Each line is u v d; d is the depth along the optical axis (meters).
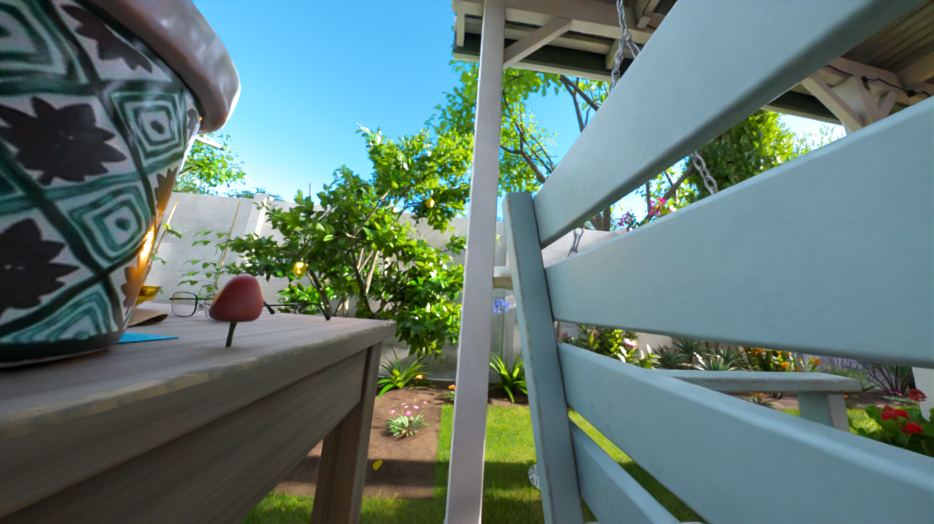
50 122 0.085
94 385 0.080
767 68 0.086
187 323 0.240
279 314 0.438
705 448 0.124
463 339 0.722
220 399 0.115
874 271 0.067
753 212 0.096
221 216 2.677
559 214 0.270
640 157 0.152
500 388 2.317
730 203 0.104
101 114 0.098
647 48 0.137
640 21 1.074
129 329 0.182
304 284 2.602
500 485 1.034
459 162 1.643
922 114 0.056
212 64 0.132
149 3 0.101
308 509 0.838
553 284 0.303
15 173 0.078
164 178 0.130
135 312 0.206
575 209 0.235
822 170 0.076
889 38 1.131
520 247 0.327
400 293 1.667
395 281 1.646
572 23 1.093
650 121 0.141
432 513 0.866
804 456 0.085
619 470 0.215
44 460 0.061
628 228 2.887
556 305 0.300
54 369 0.089
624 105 0.160
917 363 0.060
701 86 0.111
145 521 0.106
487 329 0.734
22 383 0.074
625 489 0.194
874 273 0.067
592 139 0.198
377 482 1.001
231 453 0.152
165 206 0.139
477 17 1.254
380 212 1.545
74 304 0.095
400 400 1.892
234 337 0.190
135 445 0.082
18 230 0.079
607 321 0.201
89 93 0.094
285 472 0.209
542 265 0.324
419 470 1.097
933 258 0.056
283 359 0.159
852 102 1.164
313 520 0.347
